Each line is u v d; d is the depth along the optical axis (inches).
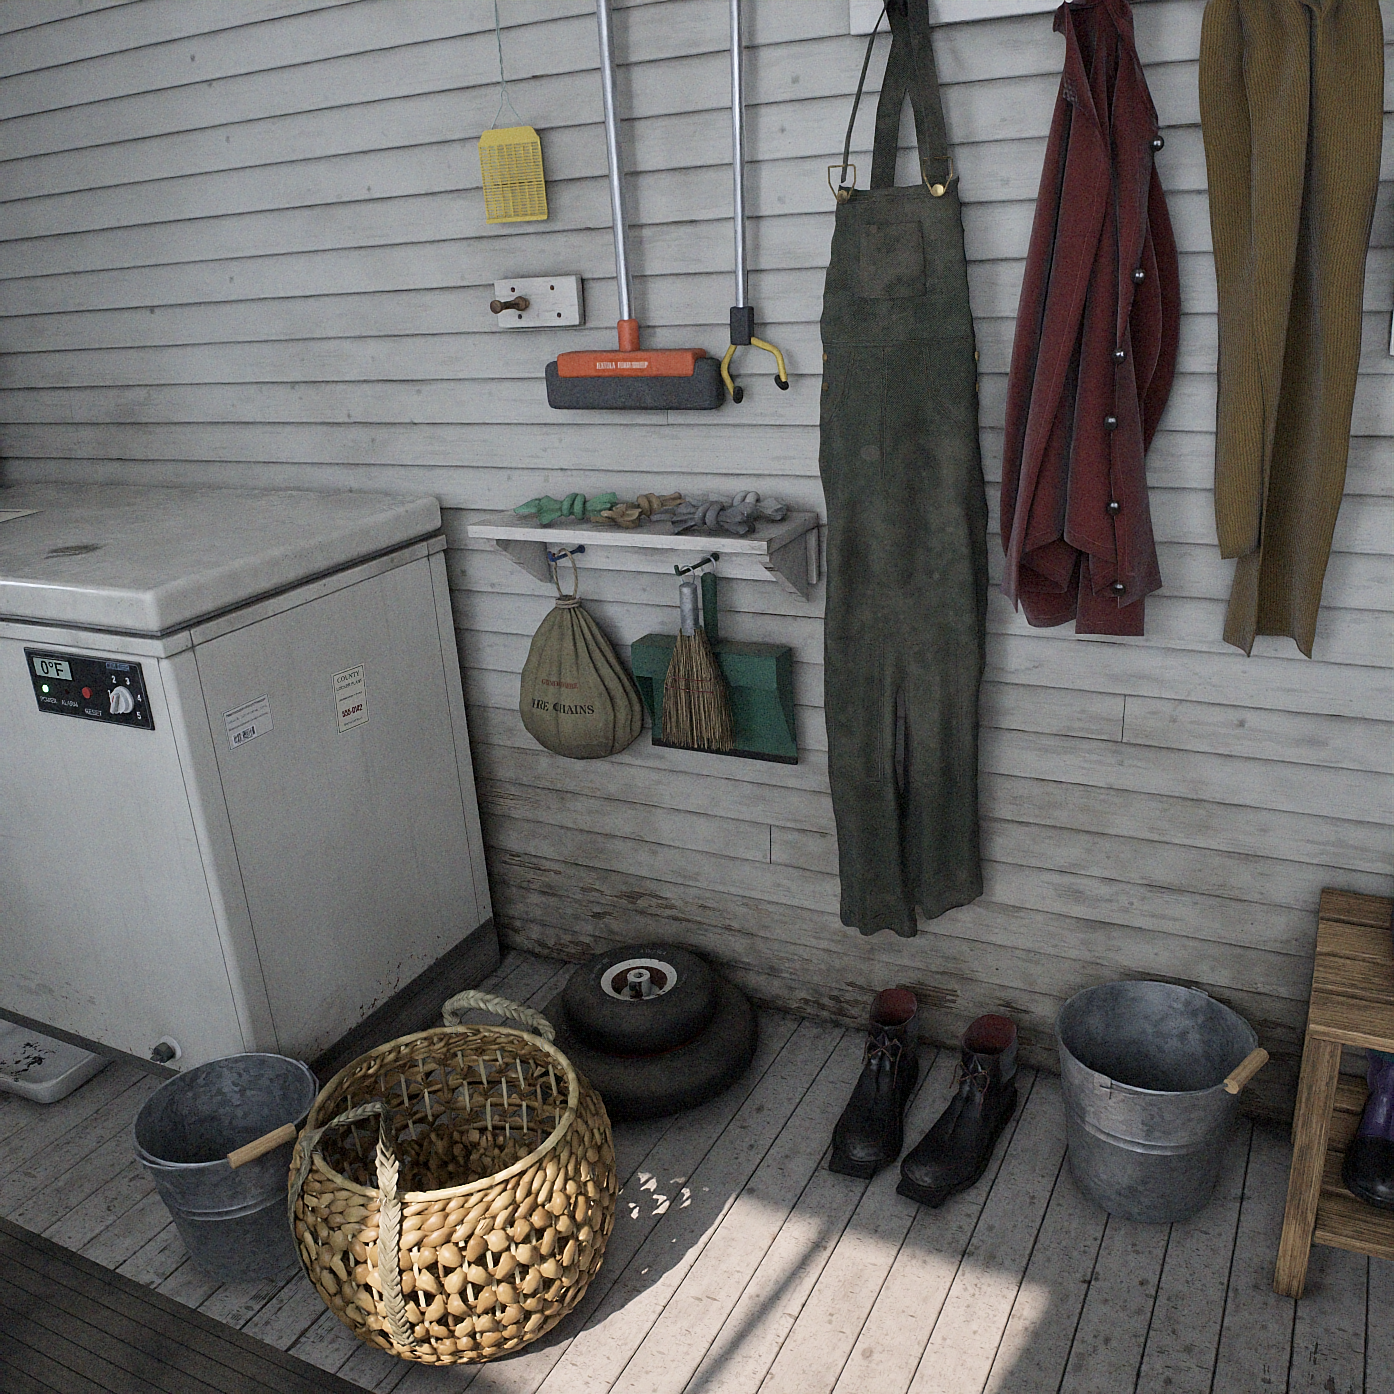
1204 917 73.32
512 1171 58.46
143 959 76.49
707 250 73.42
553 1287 60.14
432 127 78.82
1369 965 61.78
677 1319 64.73
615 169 71.73
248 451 95.46
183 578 66.87
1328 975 61.25
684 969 83.94
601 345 78.75
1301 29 53.07
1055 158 58.80
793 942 87.49
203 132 87.47
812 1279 66.71
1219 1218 68.63
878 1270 66.97
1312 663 66.01
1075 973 78.49
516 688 91.31
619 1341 63.62
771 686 77.20
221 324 92.48
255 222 87.96
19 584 69.32
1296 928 71.02
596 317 78.12
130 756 70.12
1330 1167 65.13
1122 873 74.69
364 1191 57.66
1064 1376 59.86
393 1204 57.04
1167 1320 62.45
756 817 85.34
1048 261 59.98
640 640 81.44
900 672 72.15
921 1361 61.30
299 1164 61.82
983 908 79.96
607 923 95.00
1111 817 73.85
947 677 71.04
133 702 67.99
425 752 86.20
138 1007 78.63
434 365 84.90
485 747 94.76
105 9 87.81
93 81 90.26
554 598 87.21
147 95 88.65
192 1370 63.00
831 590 70.30
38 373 103.49
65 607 67.95
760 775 84.08
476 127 77.39
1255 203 56.09
